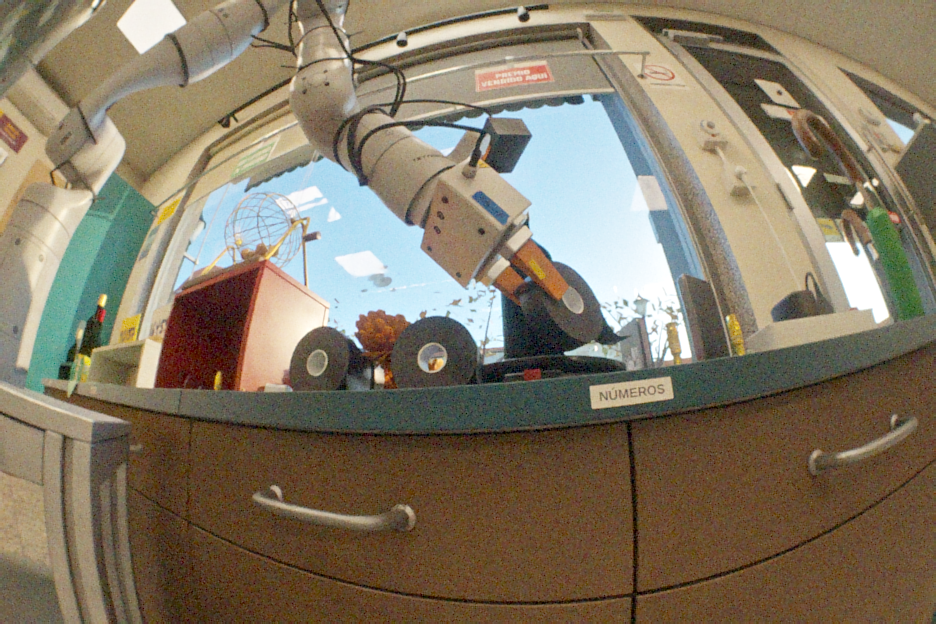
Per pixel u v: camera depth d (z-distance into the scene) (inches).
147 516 9.82
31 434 2.44
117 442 7.36
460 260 11.87
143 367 18.54
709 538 6.33
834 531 4.95
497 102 44.39
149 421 11.86
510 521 7.73
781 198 26.40
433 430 8.30
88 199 6.80
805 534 5.34
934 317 4.83
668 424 7.76
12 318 3.34
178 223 60.14
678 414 7.82
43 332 27.37
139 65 6.27
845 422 6.07
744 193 27.29
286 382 16.43
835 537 4.84
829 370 6.22
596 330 11.70
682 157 31.89
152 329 24.12
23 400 2.40
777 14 38.28
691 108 33.61
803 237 24.30
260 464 9.68
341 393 9.16
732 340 8.77
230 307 20.05
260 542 8.58
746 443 6.98
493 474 8.28
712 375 7.22
